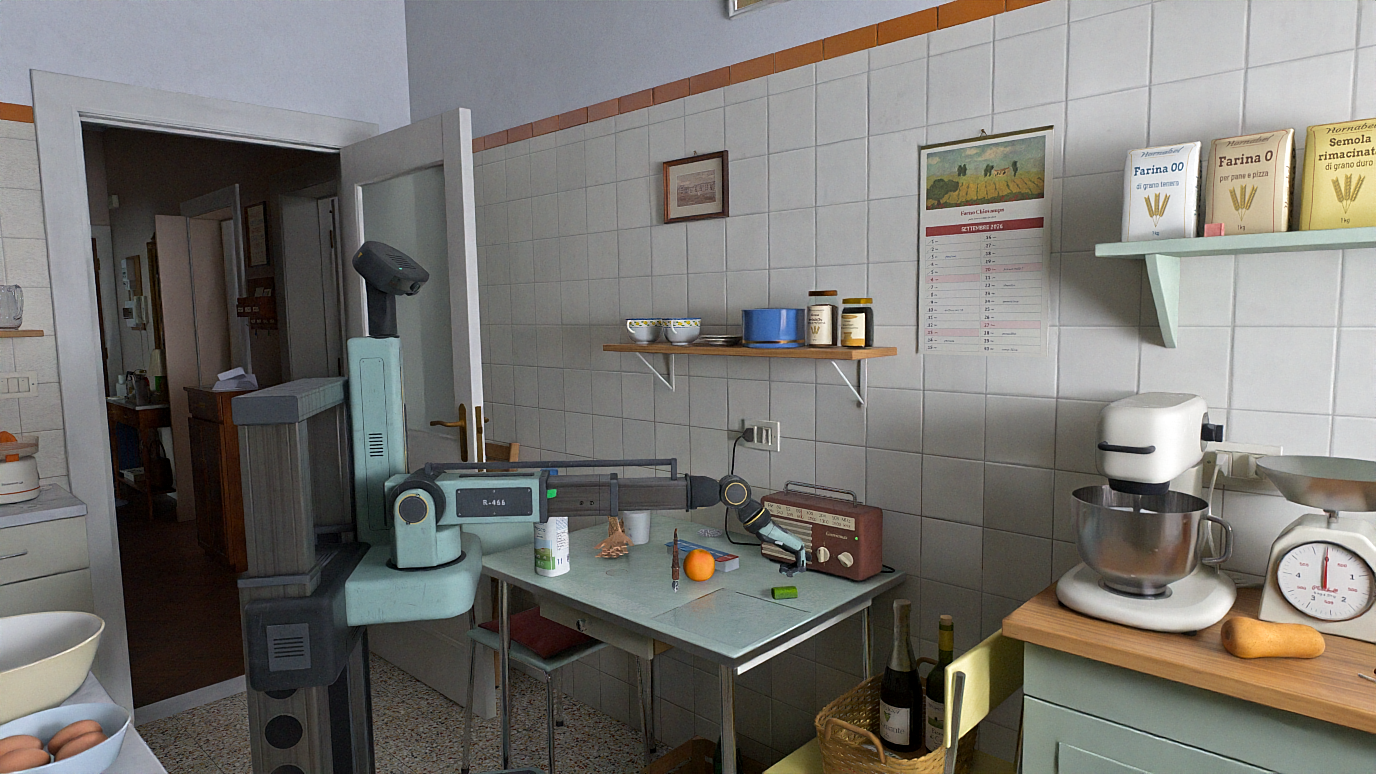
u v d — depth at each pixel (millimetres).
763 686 2303
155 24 2710
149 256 6170
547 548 1942
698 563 1869
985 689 1441
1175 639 1243
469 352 2642
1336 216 1250
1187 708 1204
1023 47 1668
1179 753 1216
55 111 2521
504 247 2993
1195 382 1507
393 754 2579
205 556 4748
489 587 2746
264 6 2950
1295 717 1113
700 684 2478
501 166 2962
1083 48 1590
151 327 6372
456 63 3108
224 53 2864
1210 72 1450
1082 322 1634
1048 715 1348
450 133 2609
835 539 1893
